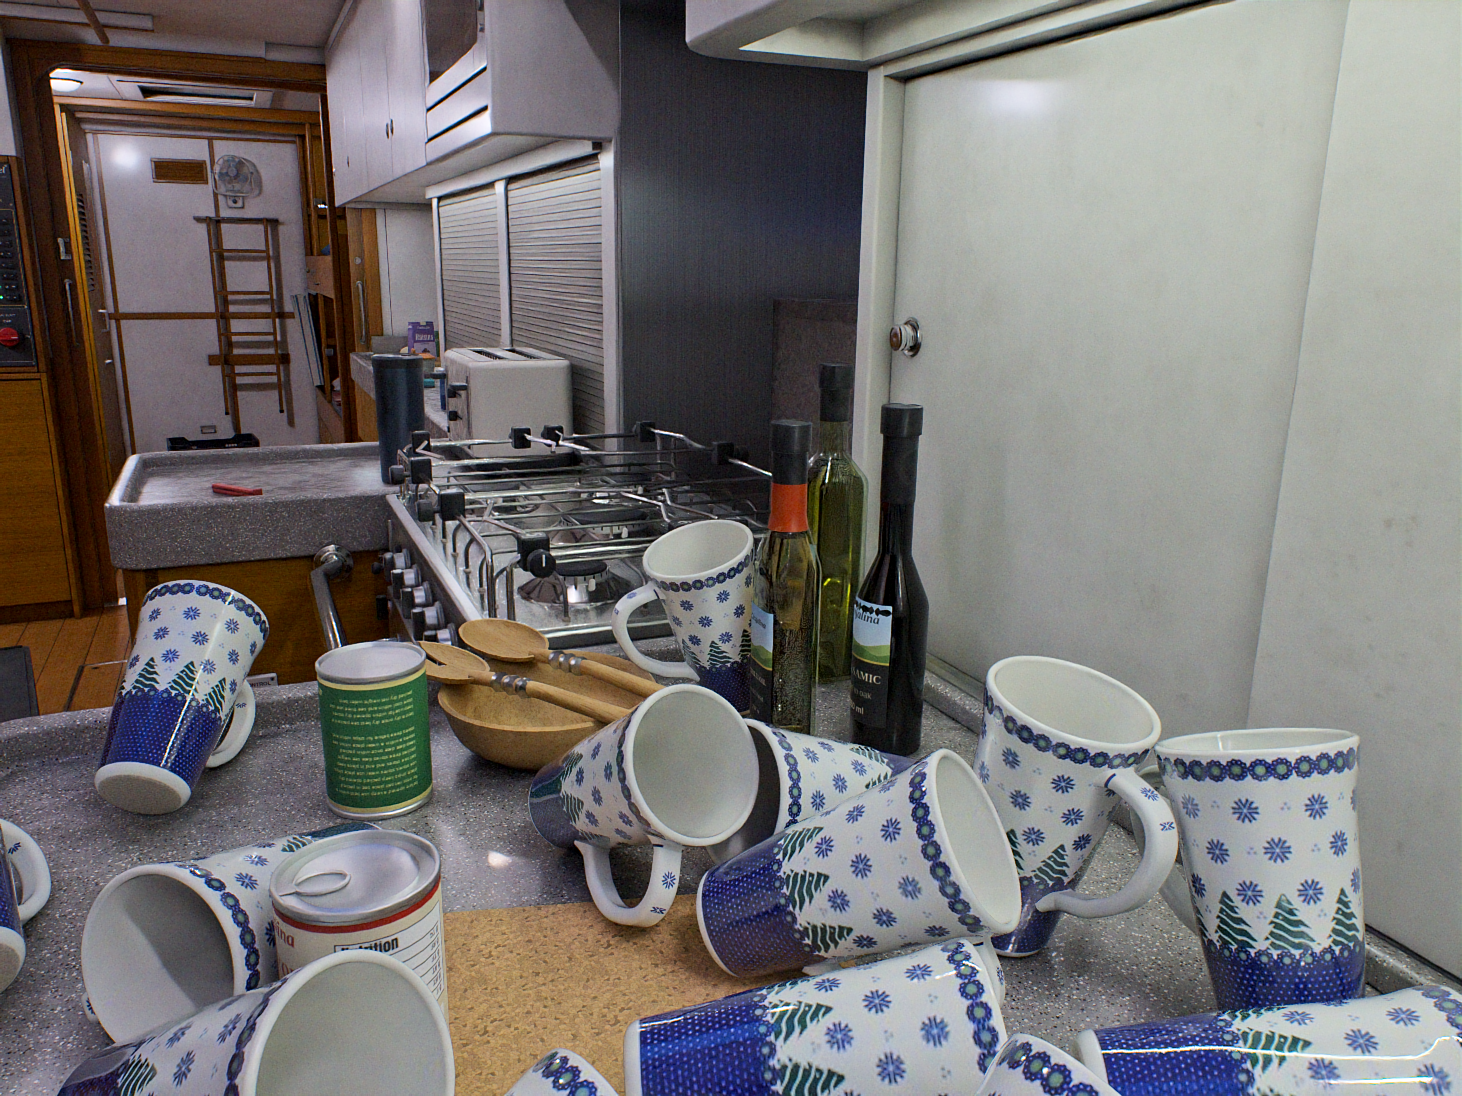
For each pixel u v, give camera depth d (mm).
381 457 1985
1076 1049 497
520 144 2099
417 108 2350
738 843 711
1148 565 807
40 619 4115
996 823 607
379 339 4424
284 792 838
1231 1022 482
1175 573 784
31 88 3803
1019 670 649
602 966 633
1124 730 631
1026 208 895
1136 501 812
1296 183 668
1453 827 591
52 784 846
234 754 888
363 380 3973
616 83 1782
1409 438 594
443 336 3444
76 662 3698
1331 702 652
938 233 1008
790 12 829
